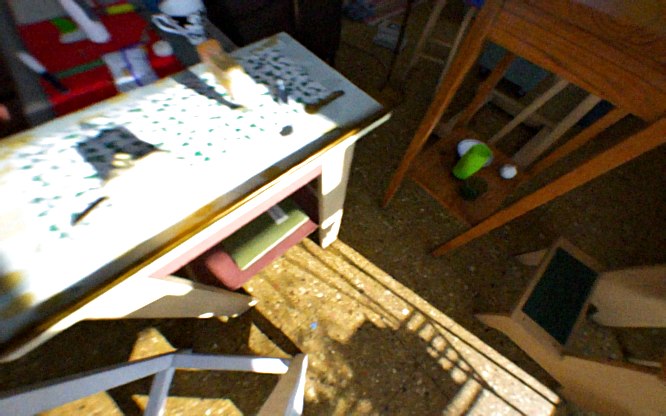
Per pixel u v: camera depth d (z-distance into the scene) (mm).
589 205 1156
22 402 346
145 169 265
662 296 682
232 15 864
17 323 252
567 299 731
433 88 1542
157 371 632
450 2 2128
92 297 257
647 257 1038
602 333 888
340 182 565
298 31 1139
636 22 283
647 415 562
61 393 398
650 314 737
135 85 541
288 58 491
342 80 464
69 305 251
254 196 326
